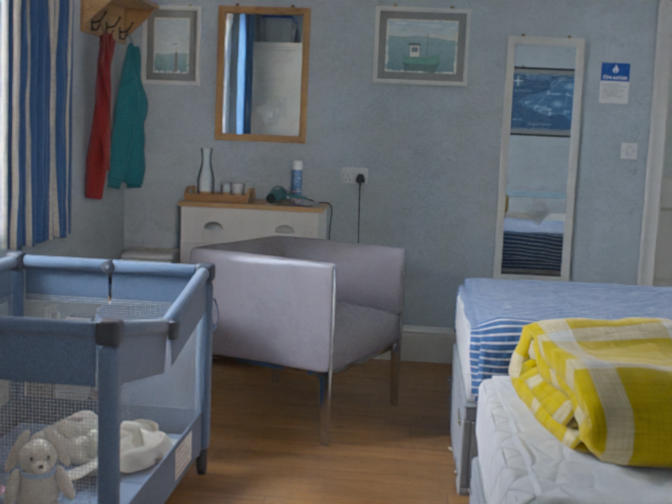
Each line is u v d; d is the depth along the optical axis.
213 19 4.876
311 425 3.803
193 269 3.087
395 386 4.122
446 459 3.462
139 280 3.133
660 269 6.630
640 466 1.747
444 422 3.918
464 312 3.258
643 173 4.766
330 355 3.512
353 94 4.856
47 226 3.588
